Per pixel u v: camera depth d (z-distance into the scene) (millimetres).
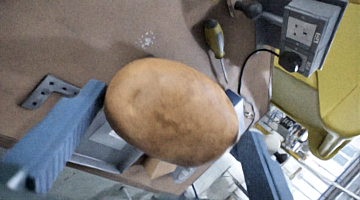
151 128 113
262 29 558
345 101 846
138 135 117
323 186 6665
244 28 511
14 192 54
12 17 232
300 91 1147
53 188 1759
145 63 116
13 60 256
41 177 73
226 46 508
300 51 475
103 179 2126
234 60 568
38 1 237
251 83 723
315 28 401
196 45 441
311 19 395
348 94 852
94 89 118
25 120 308
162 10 342
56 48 277
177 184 854
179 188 898
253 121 966
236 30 496
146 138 117
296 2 421
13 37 243
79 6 265
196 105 115
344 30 971
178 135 117
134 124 113
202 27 421
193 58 460
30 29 248
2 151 1296
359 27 948
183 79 114
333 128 834
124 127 118
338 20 405
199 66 489
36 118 317
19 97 285
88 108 106
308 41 436
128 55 353
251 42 568
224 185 5852
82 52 301
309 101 1165
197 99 115
